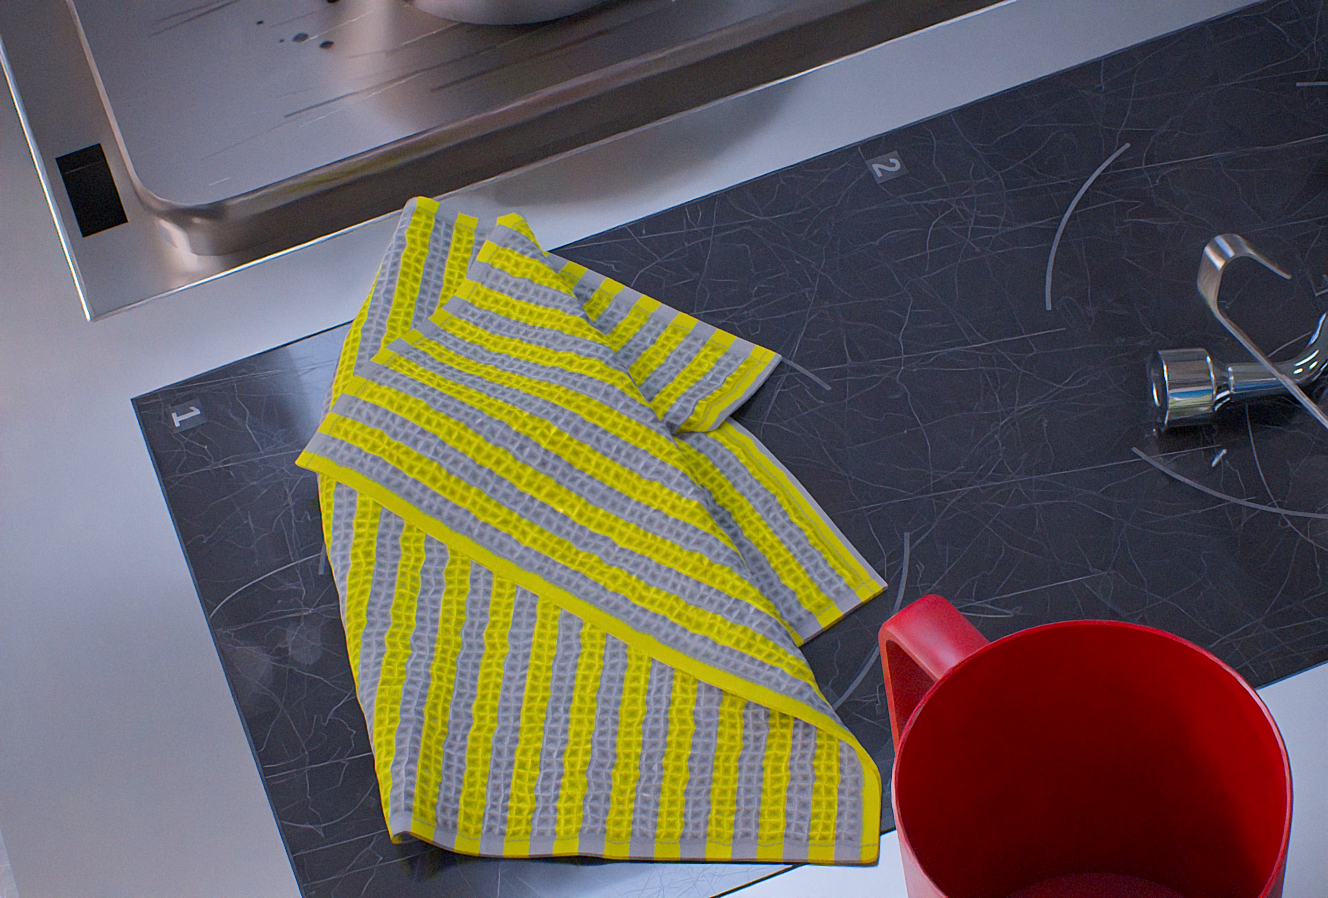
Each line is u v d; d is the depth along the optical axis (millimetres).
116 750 1355
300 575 1402
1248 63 1526
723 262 1486
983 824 1213
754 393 1436
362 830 1317
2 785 1351
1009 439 1403
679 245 1496
